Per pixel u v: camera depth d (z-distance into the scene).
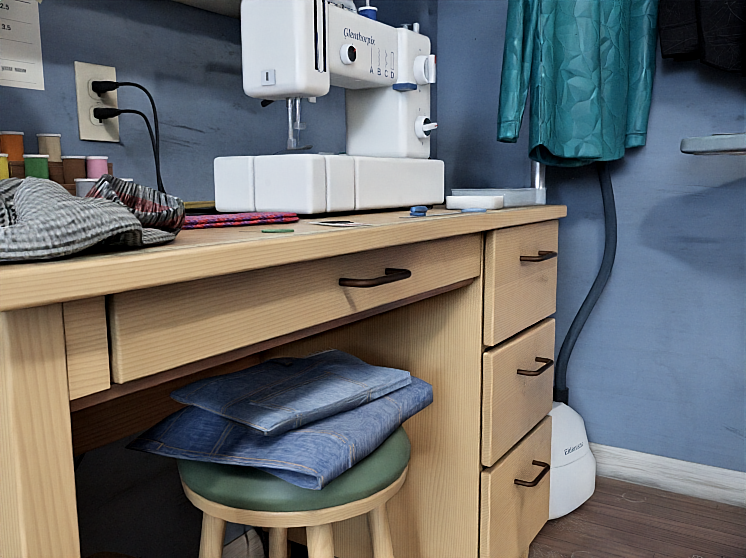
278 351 1.305
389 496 0.845
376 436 0.819
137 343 0.509
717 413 1.678
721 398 1.669
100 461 1.086
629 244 1.740
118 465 1.116
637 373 1.769
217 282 0.575
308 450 0.750
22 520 0.446
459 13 1.907
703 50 1.455
